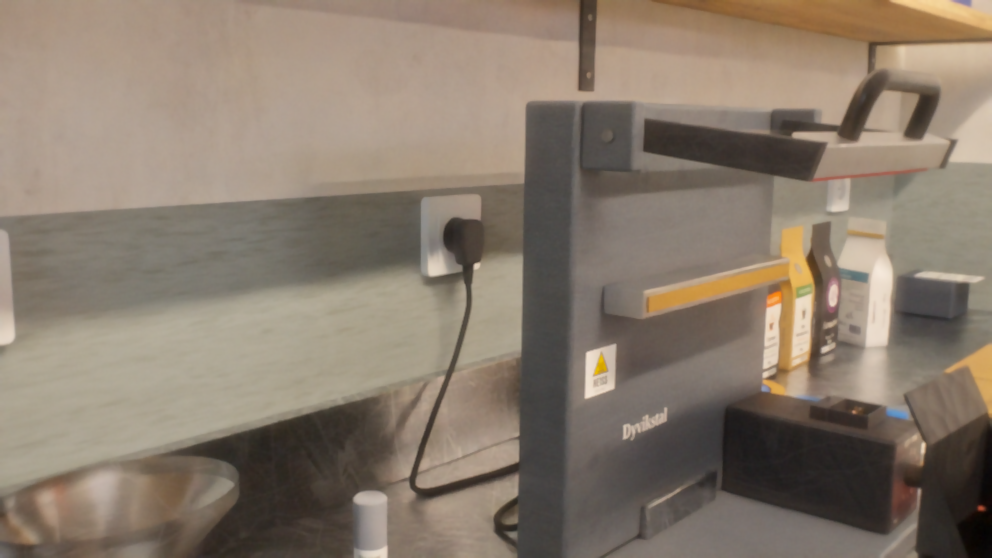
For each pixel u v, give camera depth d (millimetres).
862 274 1674
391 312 1025
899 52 2094
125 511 729
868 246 1685
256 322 895
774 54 1640
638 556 811
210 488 742
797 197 1775
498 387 1143
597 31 1249
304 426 926
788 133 916
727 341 934
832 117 1857
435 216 1043
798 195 1778
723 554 817
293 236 916
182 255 829
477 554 861
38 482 696
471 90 1081
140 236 797
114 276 784
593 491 782
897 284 1993
